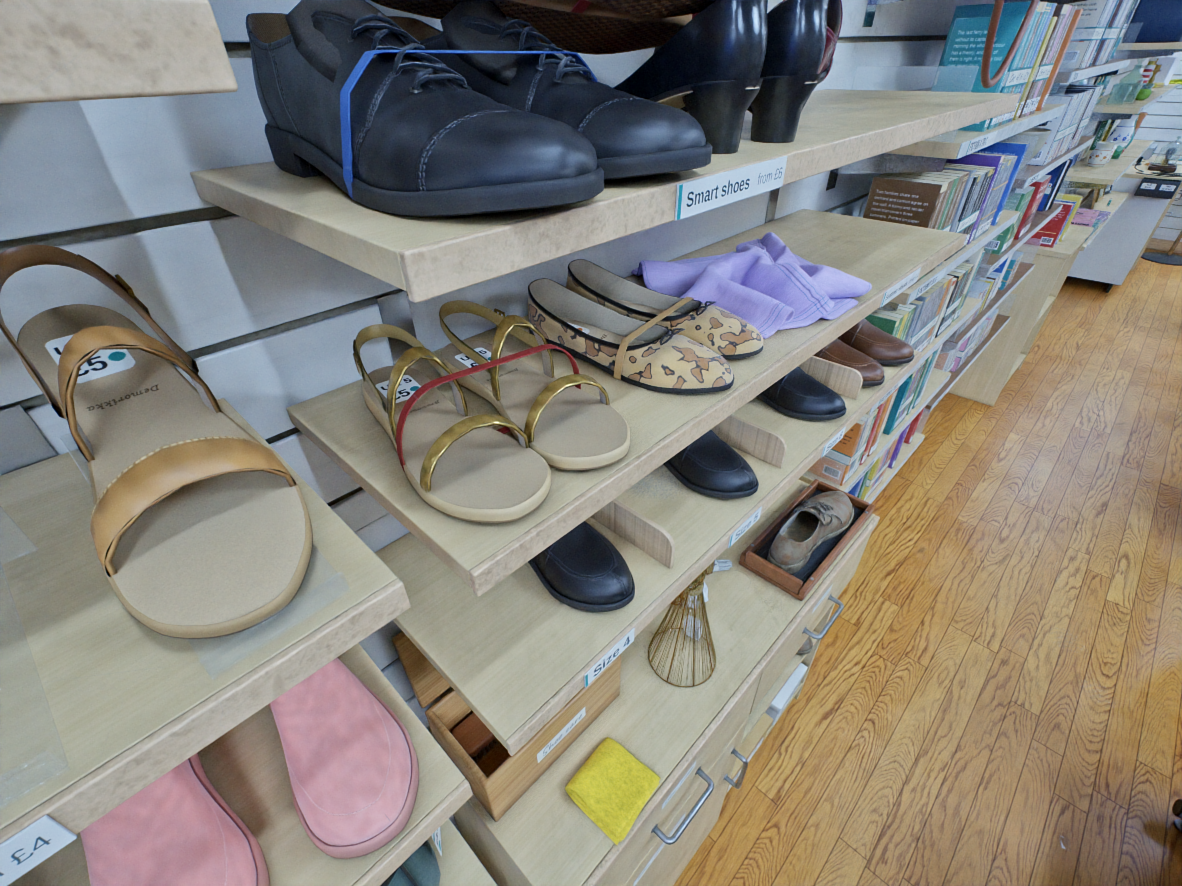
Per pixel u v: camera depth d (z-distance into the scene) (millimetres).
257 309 467
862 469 1520
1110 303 4310
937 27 1218
